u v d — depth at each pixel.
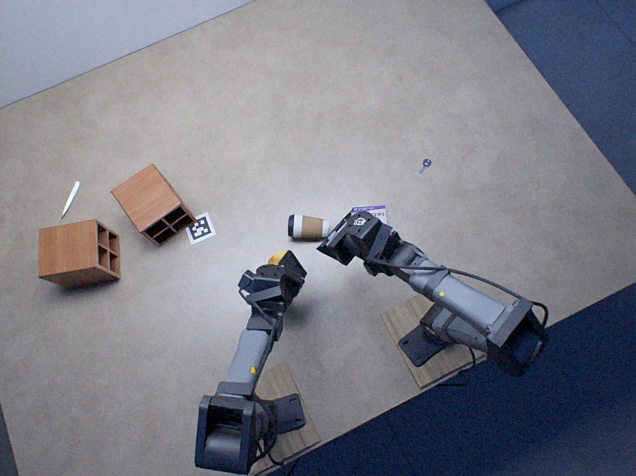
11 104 1.458
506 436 1.755
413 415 1.792
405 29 1.464
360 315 1.209
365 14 1.489
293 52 1.461
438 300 0.848
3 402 1.193
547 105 1.360
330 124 1.379
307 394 1.159
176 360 1.200
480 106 1.370
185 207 1.217
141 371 1.197
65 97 1.455
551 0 2.321
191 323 1.227
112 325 1.236
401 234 1.268
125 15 1.368
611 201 1.264
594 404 1.772
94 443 1.152
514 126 1.345
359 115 1.383
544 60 2.223
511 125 1.347
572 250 1.231
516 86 1.383
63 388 1.195
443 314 1.020
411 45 1.445
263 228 1.294
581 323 1.860
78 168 1.380
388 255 0.932
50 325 1.245
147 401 1.175
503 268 1.226
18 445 1.161
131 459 1.137
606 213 1.255
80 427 1.165
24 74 1.390
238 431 0.769
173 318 1.233
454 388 1.813
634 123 2.103
